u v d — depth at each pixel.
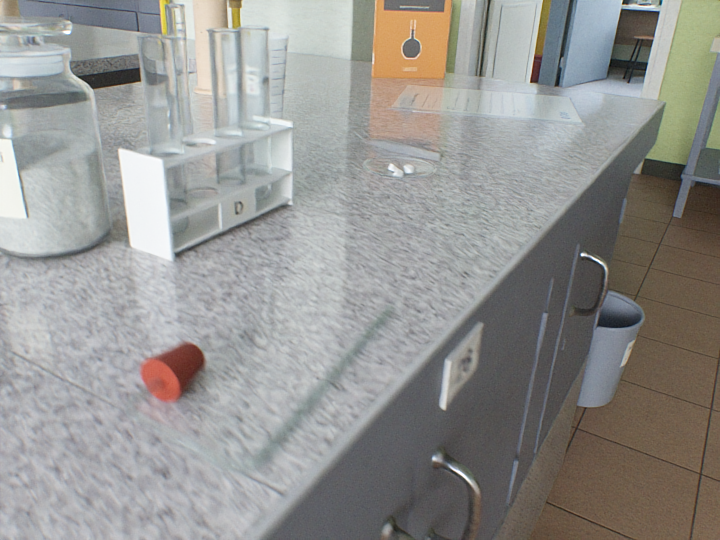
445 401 0.428
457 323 0.415
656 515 1.419
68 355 0.364
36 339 0.377
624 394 1.821
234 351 0.375
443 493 0.603
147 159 0.453
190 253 0.494
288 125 0.567
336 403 0.335
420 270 0.484
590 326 1.296
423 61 1.277
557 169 0.743
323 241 0.526
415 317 0.419
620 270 2.576
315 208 0.594
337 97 1.075
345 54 1.558
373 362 0.370
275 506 0.271
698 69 3.478
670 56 3.525
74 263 0.470
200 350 0.341
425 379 0.387
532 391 0.889
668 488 1.495
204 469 0.288
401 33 1.245
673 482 1.513
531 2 4.738
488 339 0.495
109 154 0.722
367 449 0.334
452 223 0.574
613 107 1.098
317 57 1.497
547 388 1.025
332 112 0.968
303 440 0.308
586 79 6.789
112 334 0.385
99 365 0.356
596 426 1.687
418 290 0.454
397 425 0.365
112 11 4.526
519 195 0.653
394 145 0.781
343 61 1.456
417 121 0.937
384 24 1.232
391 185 0.664
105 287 0.439
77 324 0.394
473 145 0.826
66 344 0.374
